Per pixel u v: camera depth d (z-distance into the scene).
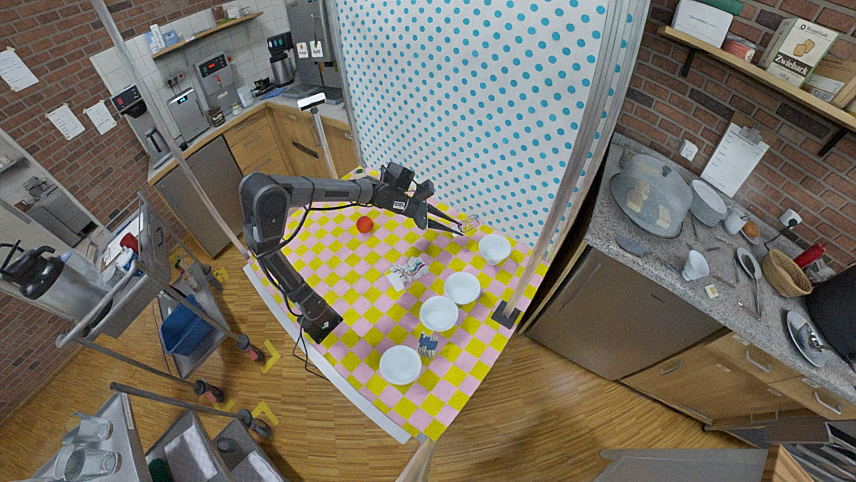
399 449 0.944
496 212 0.780
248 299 1.464
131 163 1.107
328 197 0.452
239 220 1.755
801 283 0.364
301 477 0.789
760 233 0.592
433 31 0.505
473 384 0.529
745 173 0.566
